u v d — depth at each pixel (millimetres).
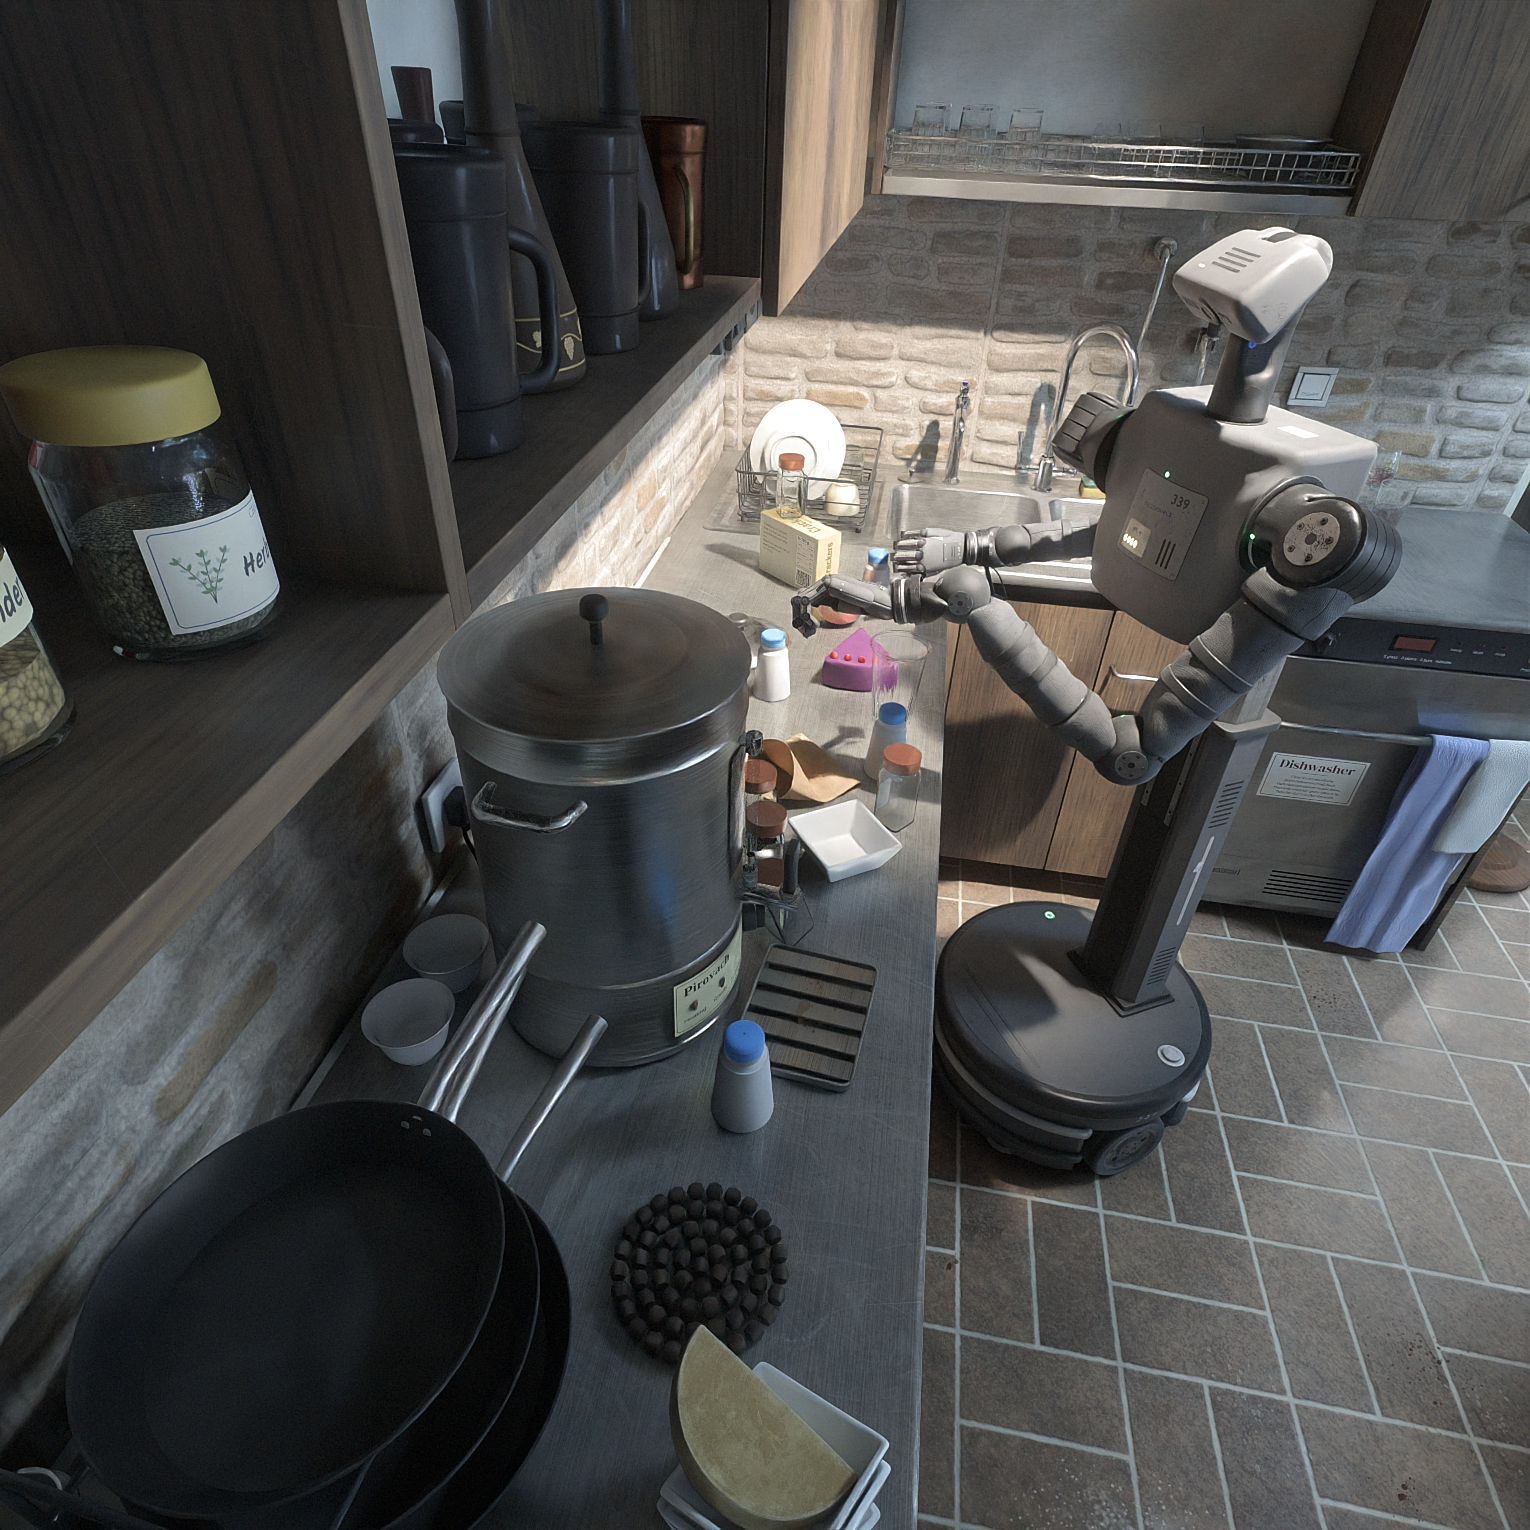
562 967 902
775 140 993
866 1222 869
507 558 485
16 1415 675
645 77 980
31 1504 531
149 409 323
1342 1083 2102
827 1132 939
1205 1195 1879
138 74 331
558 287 656
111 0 320
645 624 875
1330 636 1979
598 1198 877
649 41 962
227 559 359
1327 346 2230
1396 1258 1799
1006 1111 1809
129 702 348
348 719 361
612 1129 933
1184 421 1258
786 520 1878
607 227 721
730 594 1879
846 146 1536
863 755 1455
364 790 996
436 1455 631
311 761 341
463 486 531
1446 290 2137
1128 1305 1707
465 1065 793
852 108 1552
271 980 880
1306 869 2350
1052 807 2356
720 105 982
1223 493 1222
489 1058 994
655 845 826
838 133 1416
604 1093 965
